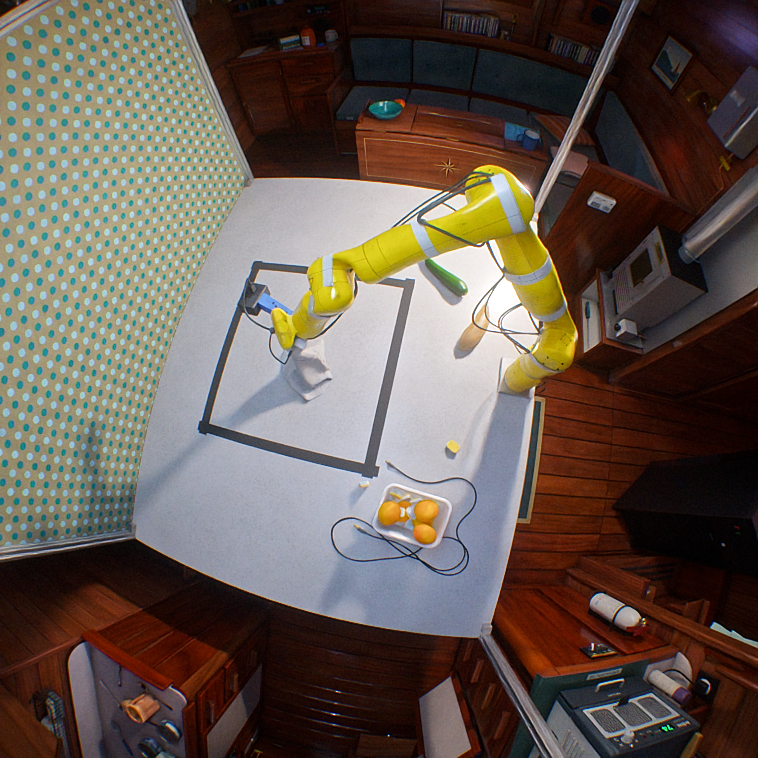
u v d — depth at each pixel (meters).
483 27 1.311
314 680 1.351
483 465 0.958
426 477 0.952
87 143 0.435
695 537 0.943
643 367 1.429
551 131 1.707
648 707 0.385
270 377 1.031
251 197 1.233
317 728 1.242
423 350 1.047
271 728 1.226
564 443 1.680
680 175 1.005
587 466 1.644
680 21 0.585
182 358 1.052
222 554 0.890
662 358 1.272
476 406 1.002
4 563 0.615
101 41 0.298
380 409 1.003
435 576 0.877
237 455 0.970
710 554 0.860
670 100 0.903
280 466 0.963
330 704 1.302
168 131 0.688
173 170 0.796
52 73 0.246
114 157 0.542
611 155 1.594
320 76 1.666
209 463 0.963
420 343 1.052
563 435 1.691
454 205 1.197
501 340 1.053
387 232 0.481
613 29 0.365
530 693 0.582
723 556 0.769
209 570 0.874
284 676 1.352
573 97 1.604
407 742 1.146
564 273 1.728
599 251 1.448
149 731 0.511
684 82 0.752
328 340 1.058
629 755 0.264
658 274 1.011
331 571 0.884
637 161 1.271
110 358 0.768
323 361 1.023
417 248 0.468
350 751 1.152
